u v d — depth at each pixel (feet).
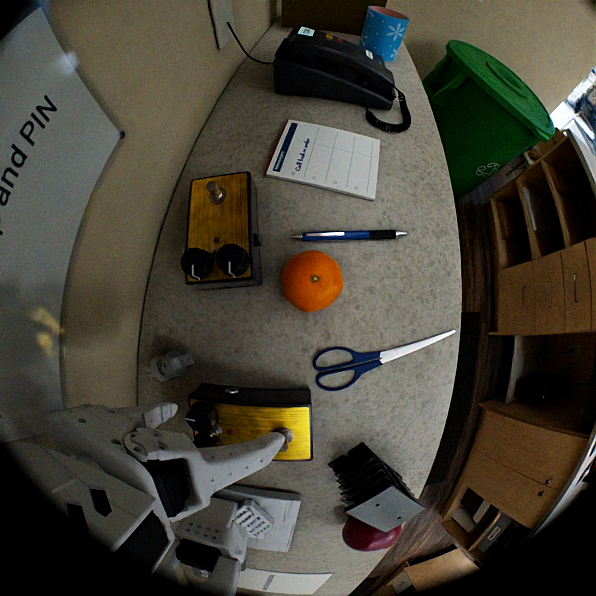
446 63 2.271
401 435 0.610
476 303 3.734
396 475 0.501
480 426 2.758
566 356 2.236
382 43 1.163
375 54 1.182
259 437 0.298
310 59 0.868
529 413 1.831
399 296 0.789
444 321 0.765
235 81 1.123
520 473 1.006
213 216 0.698
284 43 0.846
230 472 0.197
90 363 0.395
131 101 0.477
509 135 2.094
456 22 2.372
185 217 0.833
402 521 0.270
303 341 0.722
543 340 2.978
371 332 0.743
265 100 1.066
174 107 0.718
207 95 0.947
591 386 0.777
